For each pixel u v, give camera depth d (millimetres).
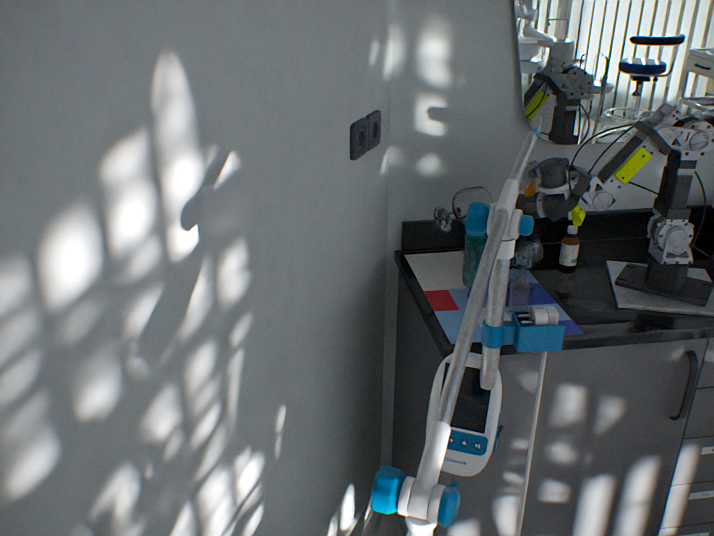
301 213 1433
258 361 1376
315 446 1736
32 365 842
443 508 731
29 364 837
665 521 1887
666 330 1587
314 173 1455
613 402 1675
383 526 2224
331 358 1729
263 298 1349
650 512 1862
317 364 1654
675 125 1583
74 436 932
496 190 1940
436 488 746
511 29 1757
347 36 1483
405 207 1919
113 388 988
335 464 1895
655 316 1643
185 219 1072
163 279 1048
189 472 1214
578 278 1817
